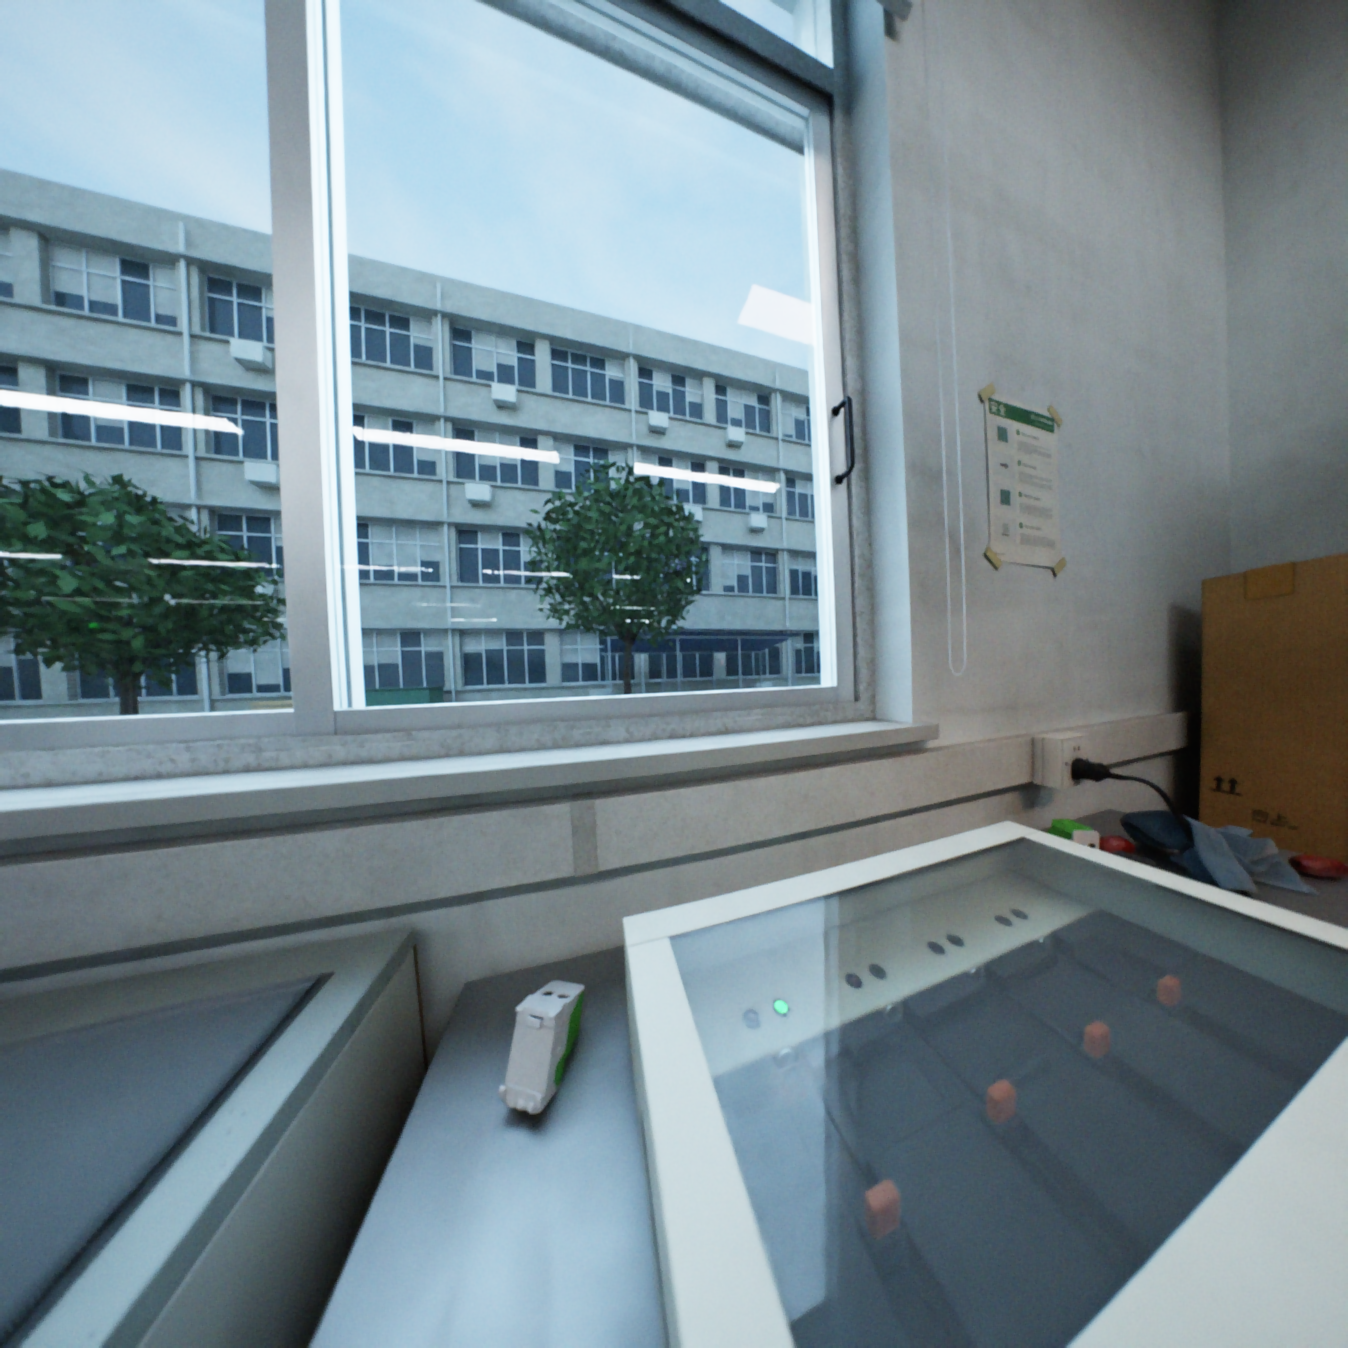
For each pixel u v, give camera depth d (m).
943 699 0.490
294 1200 0.163
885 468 0.493
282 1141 0.160
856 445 0.518
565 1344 0.127
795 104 0.494
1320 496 0.665
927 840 0.485
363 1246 0.152
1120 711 0.634
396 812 0.298
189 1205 0.127
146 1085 0.163
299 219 0.326
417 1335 0.129
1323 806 0.517
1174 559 0.690
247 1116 0.156
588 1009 0.274
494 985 0.299
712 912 0.236
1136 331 0.639
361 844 0.270
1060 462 0.568
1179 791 0.712
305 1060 0.181
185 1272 0.119
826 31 0.508
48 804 0.222
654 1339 0.128
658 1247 0.116
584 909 0.347
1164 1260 0.083
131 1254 0.115
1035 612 0.551
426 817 0.289
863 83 0.484
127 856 0.229
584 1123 0.199
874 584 0.526
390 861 0.276
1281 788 0.554
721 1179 0.104
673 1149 0.112
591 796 0.333
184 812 0.240
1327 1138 0.103
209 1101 0.156
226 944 0.263
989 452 0.511
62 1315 0.102
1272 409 0.710
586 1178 0.175
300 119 0.324
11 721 0.296
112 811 0.228
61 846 0.235
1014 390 0.531
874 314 0.493
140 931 0.231
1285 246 0.683
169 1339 0.113
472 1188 0.172
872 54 0.466
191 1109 0.153
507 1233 0.156
